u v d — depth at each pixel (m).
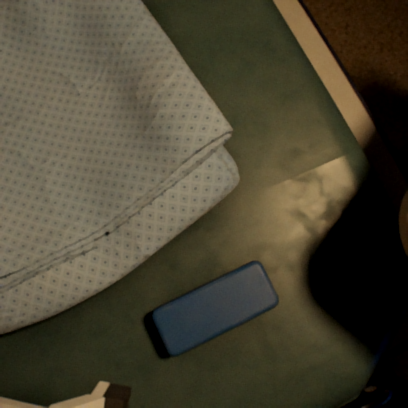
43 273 0.349
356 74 1.272
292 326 0.377
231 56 0.454
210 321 0.350
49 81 0.422
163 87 0.367
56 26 0.425
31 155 0.397
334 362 0.368
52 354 0.369
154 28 0.404
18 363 0.367
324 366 0.367
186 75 0.369
